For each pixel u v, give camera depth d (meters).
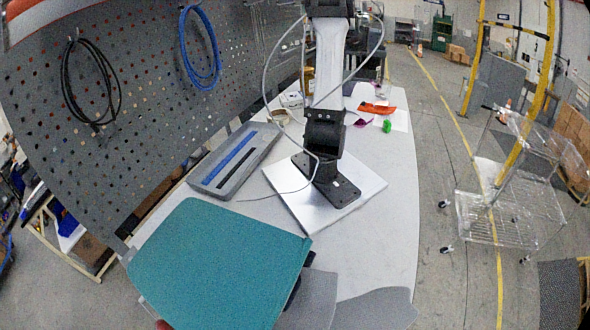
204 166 0.542
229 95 0.563
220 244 0.306
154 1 0.266
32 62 0.103
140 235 0.385
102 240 0.273
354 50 0.706
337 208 0.386
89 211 0.249
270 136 0.641
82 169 0.233
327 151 0.411
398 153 0.514
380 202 0.400
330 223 0.370
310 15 0.299
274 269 0.262
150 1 0.259
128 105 0.299
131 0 0.223
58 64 0.151
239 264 0.274
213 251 0.297
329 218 0.374
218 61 0.424
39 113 0.141
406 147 0.530
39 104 0.138
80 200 0.231
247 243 0.303
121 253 0.328
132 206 0.341
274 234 0.310
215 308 0.220
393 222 0.356
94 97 0.232
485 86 1.957
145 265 0.278
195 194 0.479
